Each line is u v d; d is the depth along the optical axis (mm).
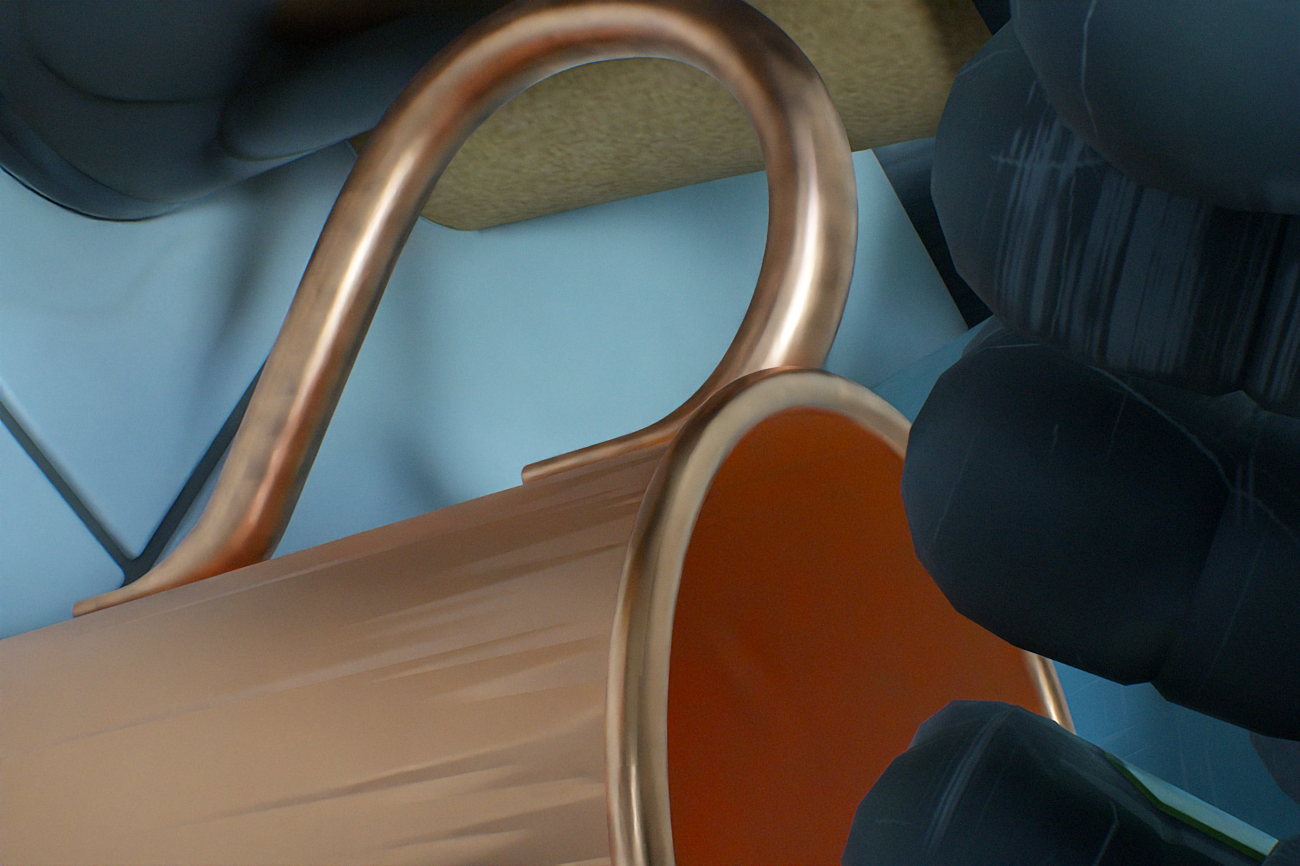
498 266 324
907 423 179
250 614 167
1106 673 84
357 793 145
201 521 207
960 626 194
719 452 148
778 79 181
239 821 151
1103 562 80
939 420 84
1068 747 91
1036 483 80
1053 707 193
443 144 206
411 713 146
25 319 234
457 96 204
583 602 143
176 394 253
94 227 248
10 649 191
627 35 194
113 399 244
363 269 206
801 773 206
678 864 214
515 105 282
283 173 283
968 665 195
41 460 233
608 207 359
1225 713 83
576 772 136
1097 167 66
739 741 208
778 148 179
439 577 156
